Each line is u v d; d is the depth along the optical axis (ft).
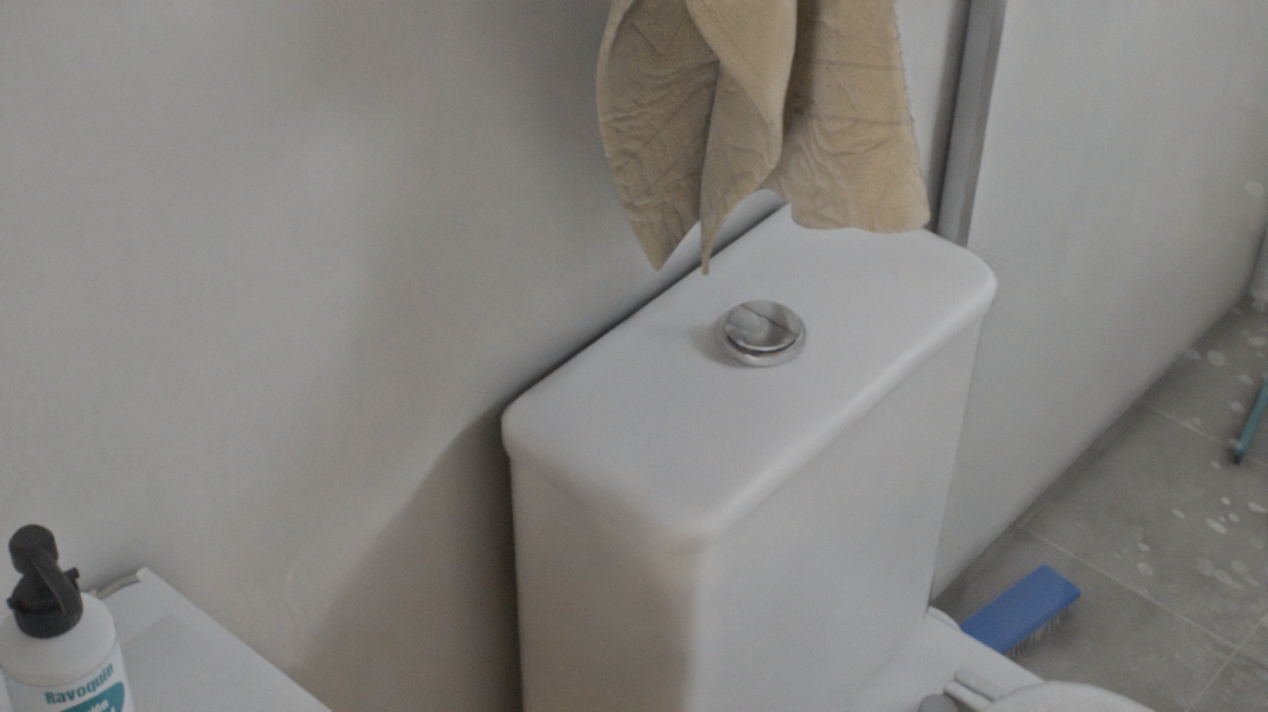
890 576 5.185
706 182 4.223
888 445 4.744
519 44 3.942
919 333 4.626
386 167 3.791
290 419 3.911
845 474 4.615
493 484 4.622
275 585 4.125
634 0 3.859
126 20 3.123
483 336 4.311
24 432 3.357
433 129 3.851
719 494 4.201
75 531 3.569
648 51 3.986
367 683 4.585
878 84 3.886
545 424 4.358
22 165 3.092
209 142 3.389
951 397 4.927
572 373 4.492
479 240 4.138
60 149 3.137
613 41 3.801
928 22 5.294
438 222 3.999
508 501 4.711
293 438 3.947
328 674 4.438
